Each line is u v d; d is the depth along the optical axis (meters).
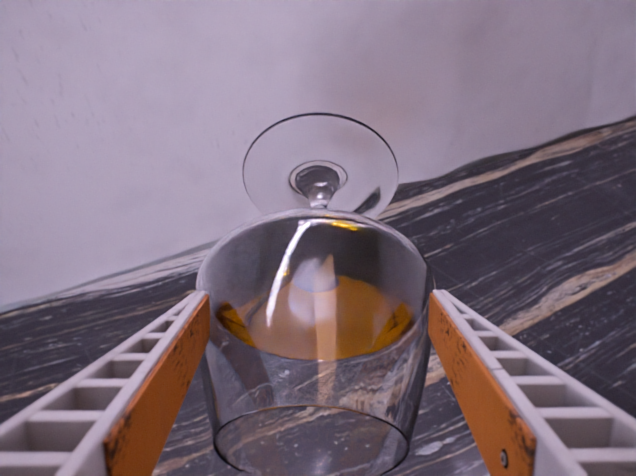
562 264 0.727
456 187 0.847
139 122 0.618
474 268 0.727
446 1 0.667
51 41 0.527
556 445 0.087
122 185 0.660
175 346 0.134
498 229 0.778
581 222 0.782
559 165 0.877
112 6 0.529
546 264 0.728
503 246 0.754
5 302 0.709
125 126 0.613
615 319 0.661
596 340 0.640
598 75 0.873
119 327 0.678
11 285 0.693
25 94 0.549
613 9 0.792
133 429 0.103
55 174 0.618
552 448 0.087
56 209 0.647
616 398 0.587
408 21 0.673
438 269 0.728
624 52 0.856
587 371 0.612
